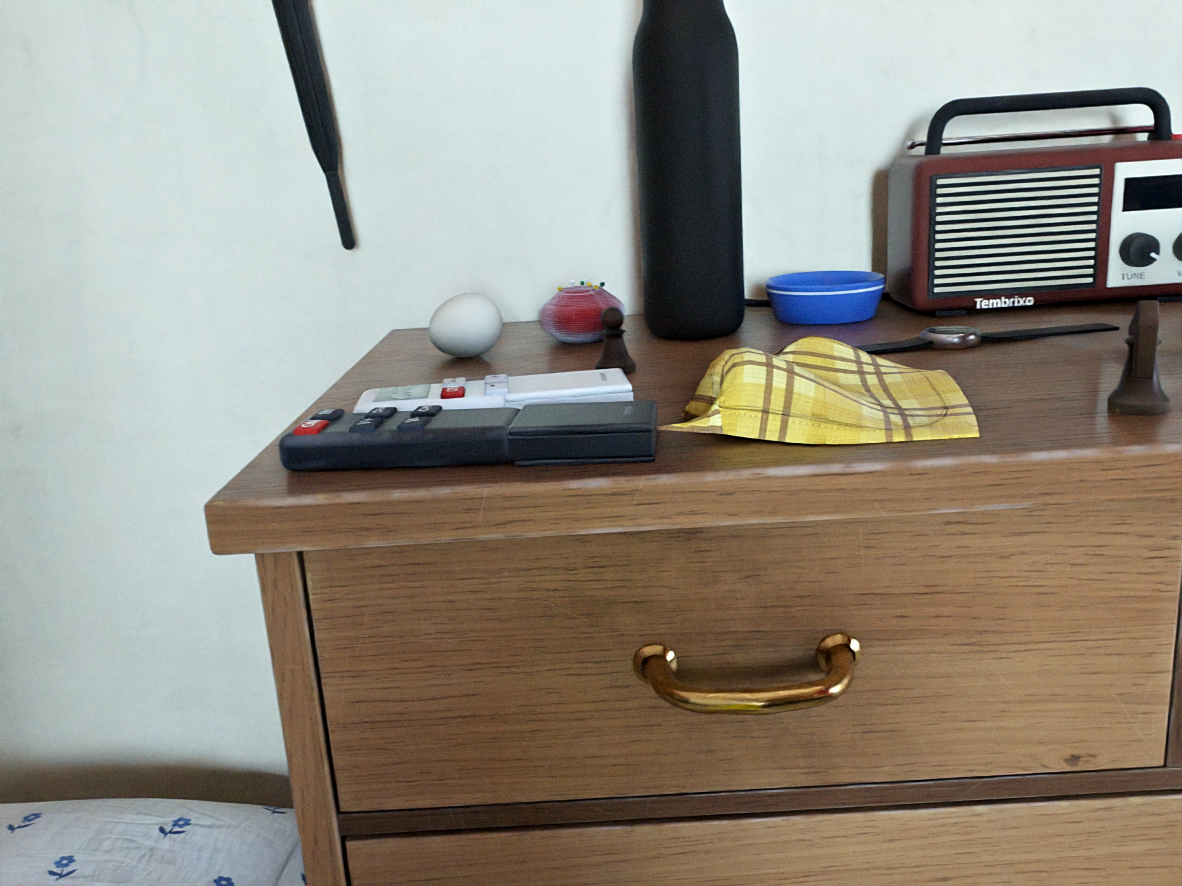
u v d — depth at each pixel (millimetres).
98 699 988
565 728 509
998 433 477
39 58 836
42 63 837
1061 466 448
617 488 450
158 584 957
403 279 884
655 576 488
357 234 874
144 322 893
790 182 864
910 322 760
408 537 455
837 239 876
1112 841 527
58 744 1000
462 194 865
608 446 466
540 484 451
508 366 696
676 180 712
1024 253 757
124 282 883
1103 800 521
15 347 898
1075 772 519
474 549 484
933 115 850
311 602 491
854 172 862
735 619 494
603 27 831
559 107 847
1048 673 502
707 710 459
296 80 797
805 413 484
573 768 515
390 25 830
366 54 836
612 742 511
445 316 714
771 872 531
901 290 793
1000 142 805
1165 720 509
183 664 978
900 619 494
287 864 853
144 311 890
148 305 889
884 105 848
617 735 510
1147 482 450
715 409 489
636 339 763
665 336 753
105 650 974
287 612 492
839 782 517
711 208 716
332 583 488
